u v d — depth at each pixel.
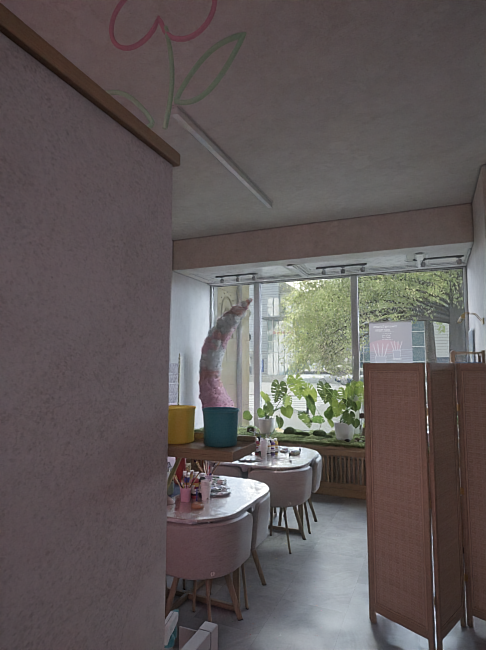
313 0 2.289
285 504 4.032
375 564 2.938
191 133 3.492
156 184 0.877
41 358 0.603
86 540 0.668
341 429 6.081
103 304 0.721
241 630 2.834
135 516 0.778
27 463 0.576
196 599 3.175
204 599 3.149
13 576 0.551
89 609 0.668
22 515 0.566
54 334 0.625
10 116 0.571
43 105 0.622
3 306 0.552
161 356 0.871
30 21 2.434
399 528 2.816
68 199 0.659
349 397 6.333
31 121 0.602
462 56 2.699
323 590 3.341
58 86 0.649
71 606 0.636
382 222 5.496
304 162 4.114
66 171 0.657
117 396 0.745
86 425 0.676
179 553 2.676
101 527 0.698
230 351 8.478
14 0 2.294
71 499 0.643
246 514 2.908
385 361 6.523
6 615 0.540
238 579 3.053
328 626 2.880
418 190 4.763
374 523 2.963
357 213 5.488
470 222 5.103
